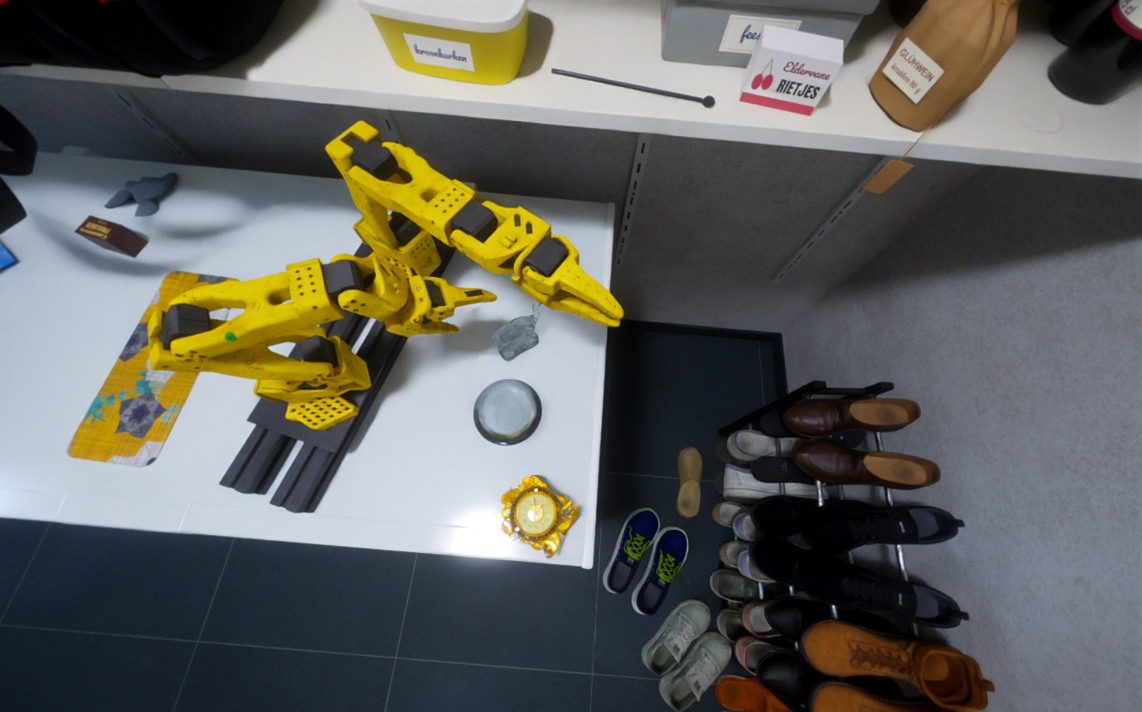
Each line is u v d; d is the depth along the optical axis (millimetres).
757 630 1055
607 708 1190
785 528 966
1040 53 457
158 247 681
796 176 874
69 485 546
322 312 354
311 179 744
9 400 583
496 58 379
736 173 879
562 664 1224
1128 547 560
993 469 747
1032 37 467
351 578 1284
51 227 687
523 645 1238
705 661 1181
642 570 1323
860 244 1062
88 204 706
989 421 762
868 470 821
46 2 305
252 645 1212
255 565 1286
